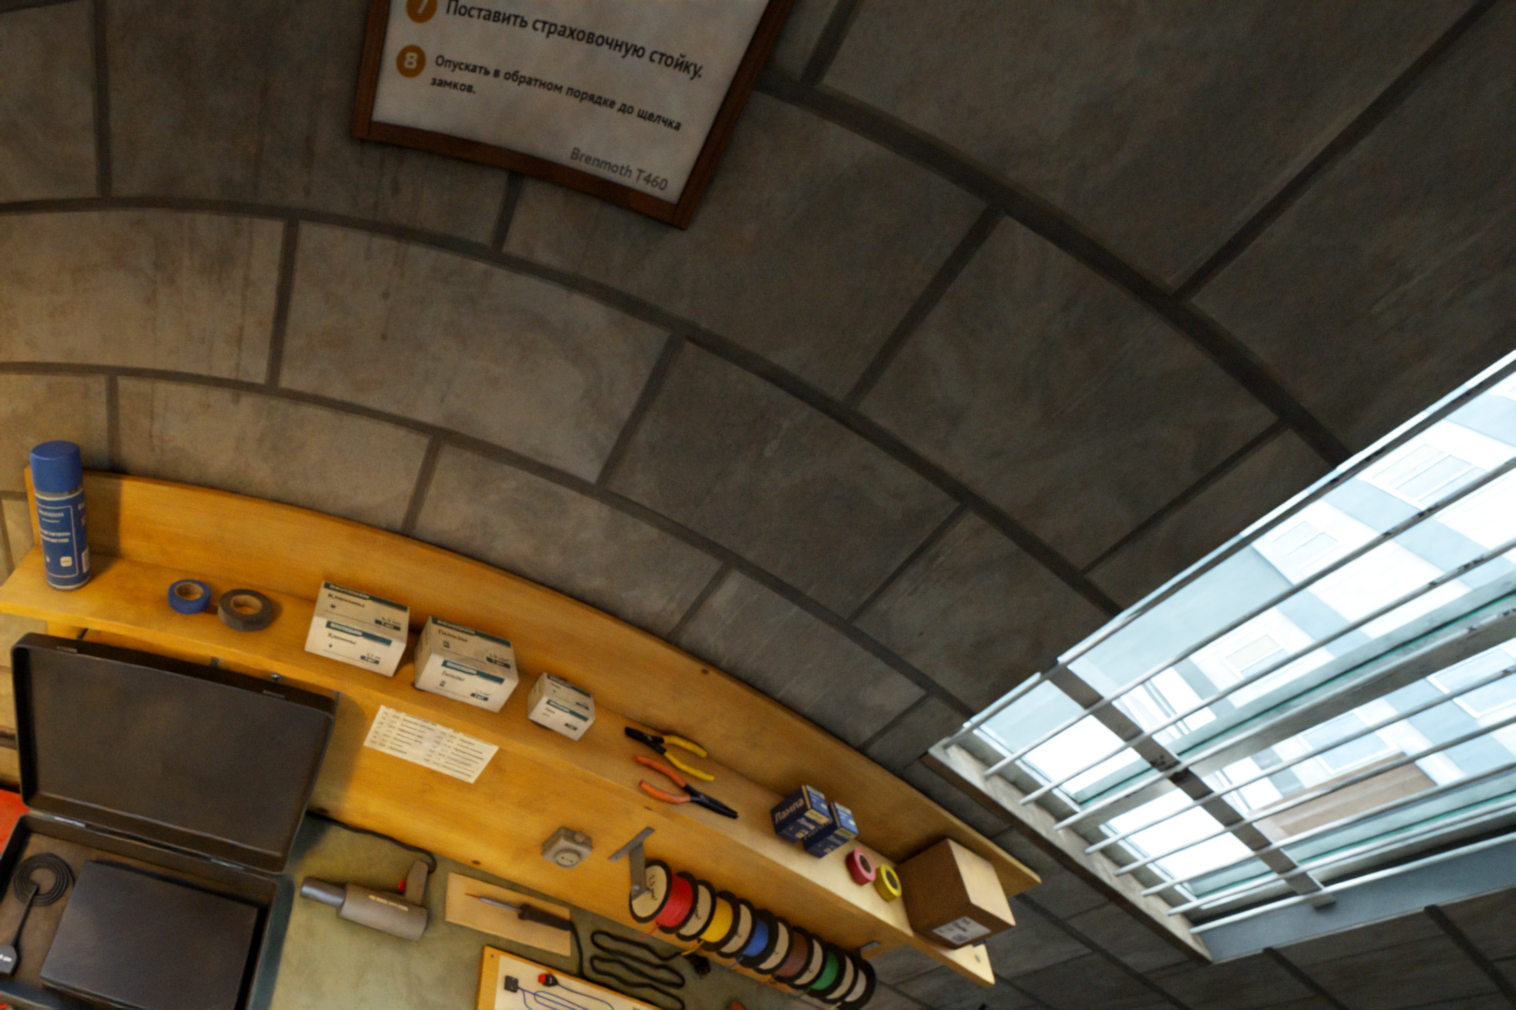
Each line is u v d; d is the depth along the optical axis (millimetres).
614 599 577
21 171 373
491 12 163
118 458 689
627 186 225
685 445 386
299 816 949
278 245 394
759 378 293
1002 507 221
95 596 771
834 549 366
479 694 665
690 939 815
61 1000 1024
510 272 337
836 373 247
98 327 526
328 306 436
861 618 398
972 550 265
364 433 549
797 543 389
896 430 246
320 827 1178
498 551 604
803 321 234
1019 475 194
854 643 424
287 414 562
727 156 174
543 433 458
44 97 302
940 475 245
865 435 269
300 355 494
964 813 462
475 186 284
